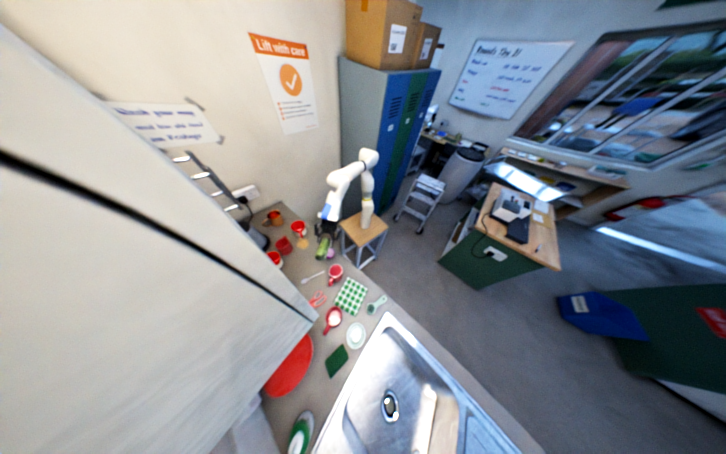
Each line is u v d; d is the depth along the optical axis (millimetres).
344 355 735
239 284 126
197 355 139
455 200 3123
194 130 774
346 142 1458
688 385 1556
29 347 73
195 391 167
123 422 126
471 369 1494
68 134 53
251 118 895
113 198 63
